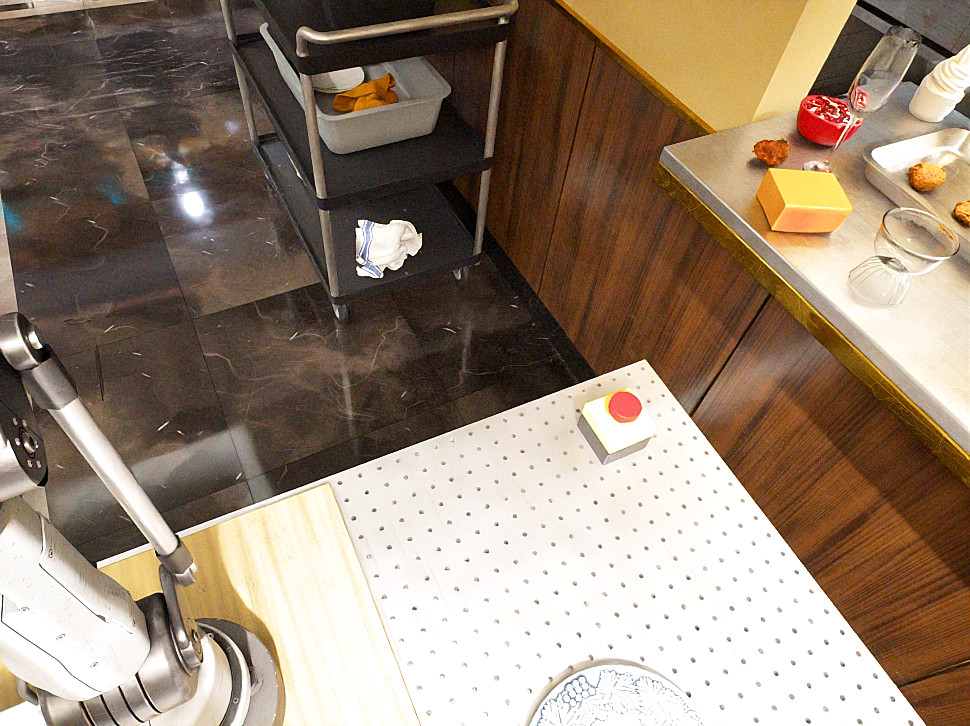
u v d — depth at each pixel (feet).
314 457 5.669
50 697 1.307
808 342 3.757
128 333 6.292
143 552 2.290
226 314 6.545
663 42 4.051
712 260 4.233
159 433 5.673
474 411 6.111
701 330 4.556
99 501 5.255
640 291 5.044
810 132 3.479
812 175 3.099
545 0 4.905
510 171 6.281
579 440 2.782
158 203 7.438
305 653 2.140
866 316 2.781
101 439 1.129
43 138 7.951
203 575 2.261
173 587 1.497
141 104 8.555
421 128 5.802
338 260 6.461
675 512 2.617
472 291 7.049
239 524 2.383
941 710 3.775
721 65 3.717
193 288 6.713
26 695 1.352
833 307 2.815
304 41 4.125
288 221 7.454
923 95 3.748
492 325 6.780
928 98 3.729
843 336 2.824
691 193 3.354
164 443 5.619
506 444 2.737
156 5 10.156
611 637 2.298
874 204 3.280
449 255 6.649
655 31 4.080
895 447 3.470
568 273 5.935
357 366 6.303
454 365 6.418
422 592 2.333
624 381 2.999
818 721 2.193
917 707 3.930
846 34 8.779
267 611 2.208
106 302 6.498
